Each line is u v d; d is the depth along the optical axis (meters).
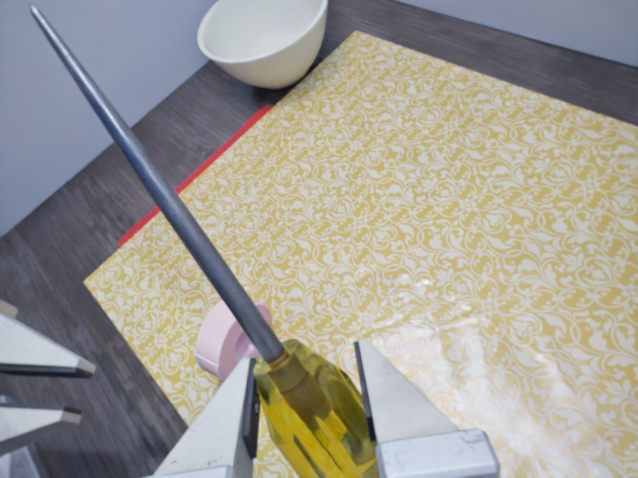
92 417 0.417
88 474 0.390
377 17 0.600
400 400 0.130
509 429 0.318
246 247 0.466
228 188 0.516
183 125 0.601
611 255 0.359
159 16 0.581
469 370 0.345
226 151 0.549
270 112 0.563
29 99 0.529
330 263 0.428
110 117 0.132
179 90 0.644
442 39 0.543
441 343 0.361
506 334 0.351
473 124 0.464
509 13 0.499
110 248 0.522
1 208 0.569
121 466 0.386
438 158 0.454
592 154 0.408
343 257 0.427
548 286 0.360
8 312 0.188
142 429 0.397
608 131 0.416
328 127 0.521
